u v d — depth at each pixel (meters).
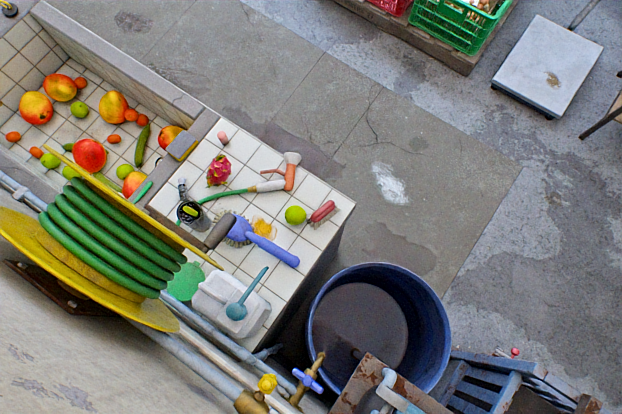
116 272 0.692
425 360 1.663
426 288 1.451
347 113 2.483
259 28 2.642
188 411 0.614
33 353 0.475
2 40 1.725
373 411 0.933
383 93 2.515
